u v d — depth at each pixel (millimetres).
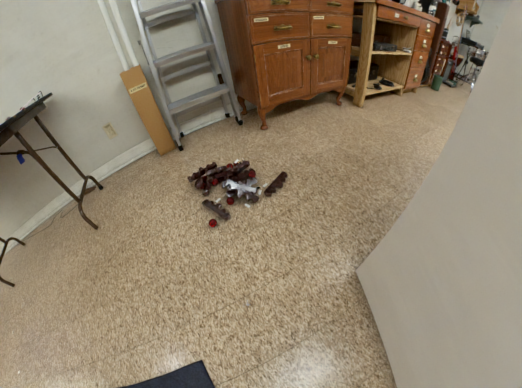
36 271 799
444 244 240
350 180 886
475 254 177
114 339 565
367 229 719
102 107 931
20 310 631
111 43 701
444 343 227
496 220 139
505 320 118
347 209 790
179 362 516
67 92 732
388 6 731
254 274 683
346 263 654
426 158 920
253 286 656
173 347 548
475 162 159
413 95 1522
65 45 556
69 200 1157
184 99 1069
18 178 799
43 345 520
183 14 745
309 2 688
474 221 176
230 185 843
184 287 681
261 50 826
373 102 1404
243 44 849
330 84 1171
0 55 365
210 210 881
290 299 612
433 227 263
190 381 472
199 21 807
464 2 1135
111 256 805
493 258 146
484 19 1430
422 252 298
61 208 1142
